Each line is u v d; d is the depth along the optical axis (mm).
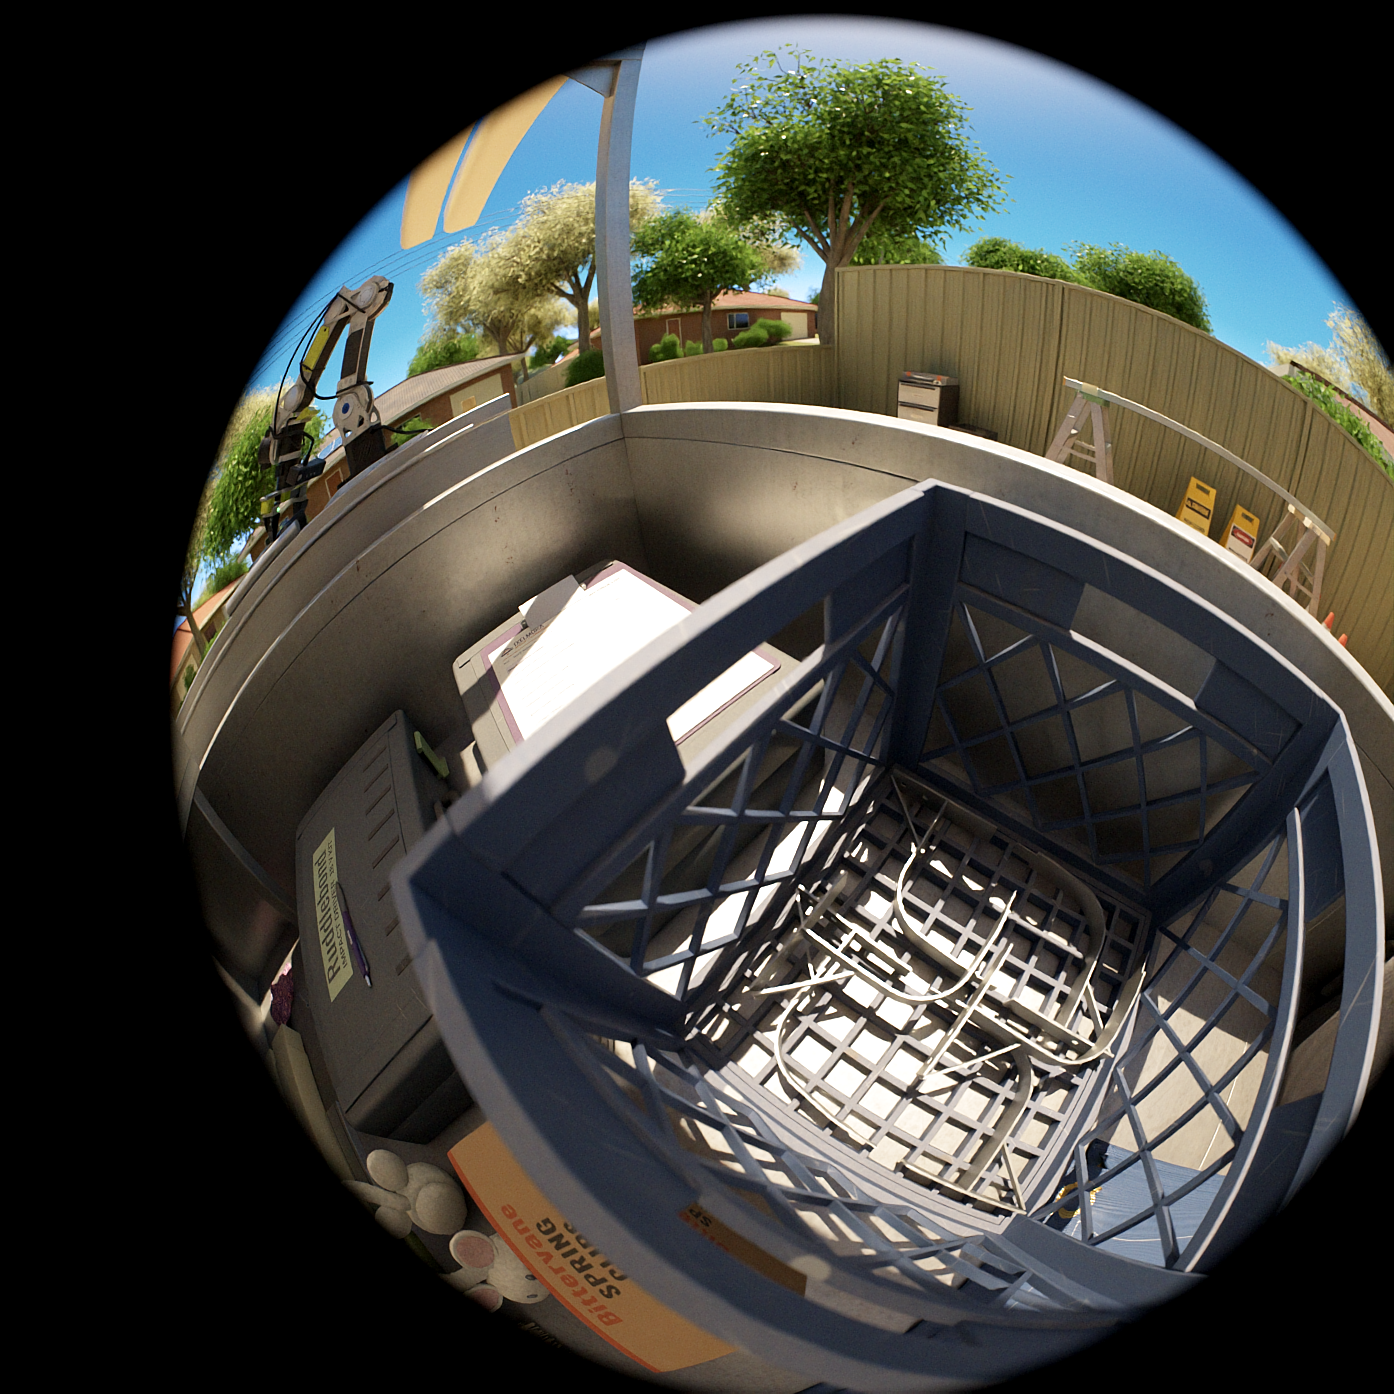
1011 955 299
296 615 217
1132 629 246
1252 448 1590
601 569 523
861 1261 62
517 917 115
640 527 620
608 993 179
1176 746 258
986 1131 201
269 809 174
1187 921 300
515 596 494
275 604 173
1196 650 215
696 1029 263
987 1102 228
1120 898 317
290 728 211
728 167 3026
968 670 319
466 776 428
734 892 258
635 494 578
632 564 642
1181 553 193
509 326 17831
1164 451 2231
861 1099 240
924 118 1618
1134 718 239
